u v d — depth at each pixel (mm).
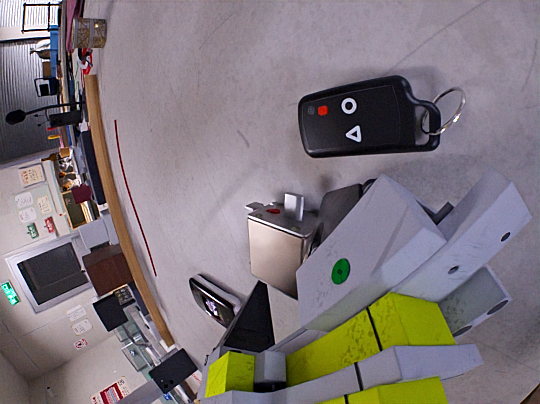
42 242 2162
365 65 95
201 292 263
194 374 2058
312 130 110
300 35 110
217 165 193
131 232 518
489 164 73
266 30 122
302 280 66
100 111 450
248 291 225
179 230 292
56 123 634
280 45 120
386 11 78
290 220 133
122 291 2977
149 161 296
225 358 68
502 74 58
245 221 191
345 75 103
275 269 140
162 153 260
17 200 1864
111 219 529
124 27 256
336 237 59
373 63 92
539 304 64
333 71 106
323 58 107
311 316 54
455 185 86
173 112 217
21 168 1868
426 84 81
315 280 60
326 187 132
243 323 135
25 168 1913
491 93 63
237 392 52
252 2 120
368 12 83
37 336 1998
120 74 302
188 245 287
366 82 86
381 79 82
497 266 78
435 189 92
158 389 547
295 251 124
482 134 71
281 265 135
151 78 232
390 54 86
